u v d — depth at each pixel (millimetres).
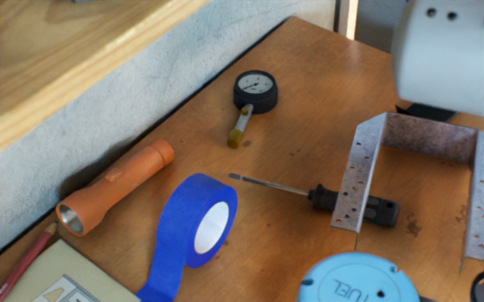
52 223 921
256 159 1008
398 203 952
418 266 884
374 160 920
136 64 984
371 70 1139
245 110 1038
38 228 926
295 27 1217
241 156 1012
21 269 870
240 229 924
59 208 910
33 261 887
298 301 588
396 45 488
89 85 508
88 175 996
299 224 929
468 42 464
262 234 918
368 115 1068
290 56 1164
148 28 534
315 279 597
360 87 1111
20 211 917
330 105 1083
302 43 1187
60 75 486
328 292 588
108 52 510
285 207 948
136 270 881
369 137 946
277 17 1230
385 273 600
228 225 894
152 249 903
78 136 948
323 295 586
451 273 876
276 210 945
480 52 463
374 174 988
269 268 883
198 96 1098
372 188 970
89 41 512
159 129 1050
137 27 525
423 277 873
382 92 1103
